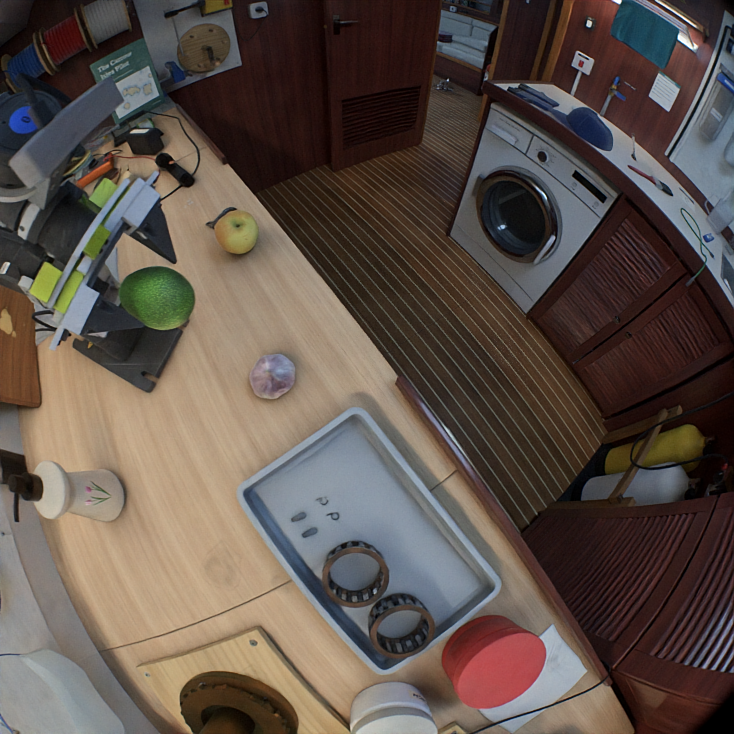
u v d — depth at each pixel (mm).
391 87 1503
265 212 544
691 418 681
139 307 283
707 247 520
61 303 213
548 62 870
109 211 236
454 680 199
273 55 1137
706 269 466
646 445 717
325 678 251
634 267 757
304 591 281
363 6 963
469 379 1317
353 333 438
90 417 394
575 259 998
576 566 556
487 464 1164
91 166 646
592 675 191
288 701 224
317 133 1708
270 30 1004
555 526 837
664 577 270
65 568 292
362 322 1444
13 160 93
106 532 324
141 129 634
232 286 477
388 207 1755
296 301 462
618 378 1013
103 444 377
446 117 2298
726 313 436
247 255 502
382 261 1585
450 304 1472
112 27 524
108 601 279
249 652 256
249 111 1358
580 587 475
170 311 292
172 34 786
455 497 344
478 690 181
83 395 408
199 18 782
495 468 1155
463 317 1442
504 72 1720
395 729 163
